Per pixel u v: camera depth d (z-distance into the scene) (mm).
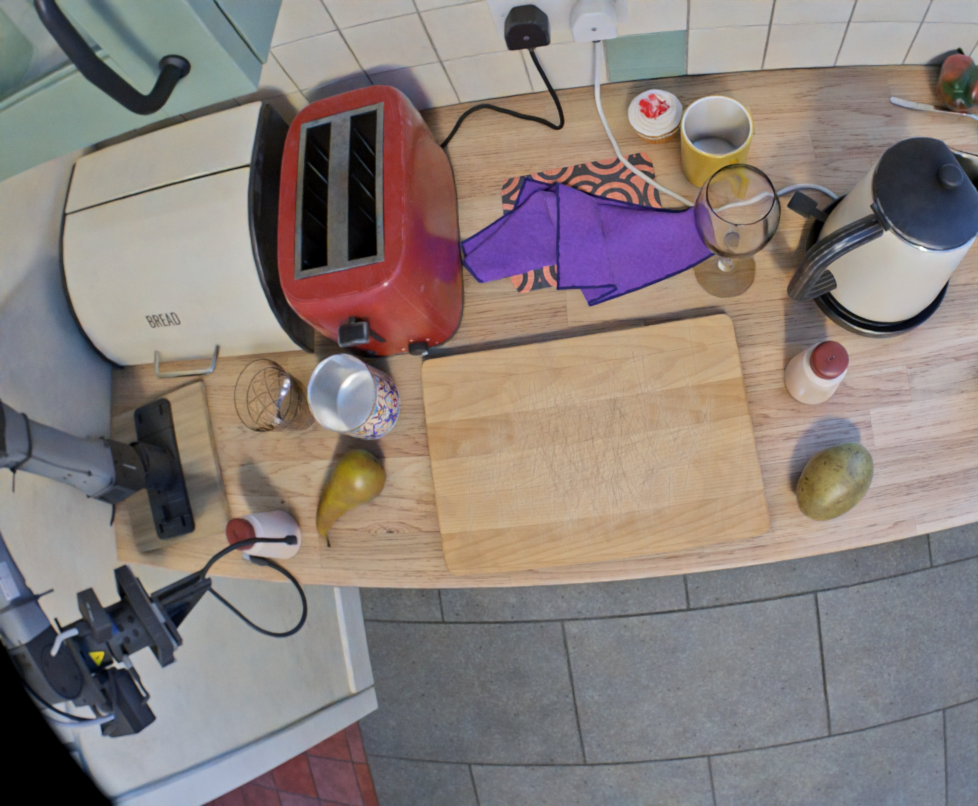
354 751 1387
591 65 871
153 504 706
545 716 1457
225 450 758
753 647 1526
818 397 766
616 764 1423
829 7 804
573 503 739
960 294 840
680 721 1464
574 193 851
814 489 711
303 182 665
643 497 743
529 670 1494
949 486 770
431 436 756
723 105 819
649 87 918
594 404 772
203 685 809
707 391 779
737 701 1482
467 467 747
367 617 1513
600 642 1524
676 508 740
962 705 1467
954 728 1447
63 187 687
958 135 908
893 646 1524
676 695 1486
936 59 928
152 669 692
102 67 216
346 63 770
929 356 816
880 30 857
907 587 1571
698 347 793
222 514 720
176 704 714
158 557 705
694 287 837
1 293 543
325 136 709
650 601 1558
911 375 809
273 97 798
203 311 703
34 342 608
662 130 857
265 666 1027
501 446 755
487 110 905
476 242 848
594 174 877
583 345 791
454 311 783
